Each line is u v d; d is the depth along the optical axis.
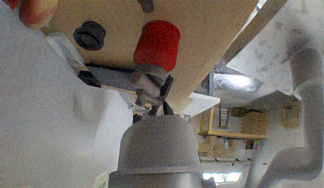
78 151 0.539
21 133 0.193
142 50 0.170
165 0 0.145
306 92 0.121
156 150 0.084
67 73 0.405
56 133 0.371
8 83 0.144
